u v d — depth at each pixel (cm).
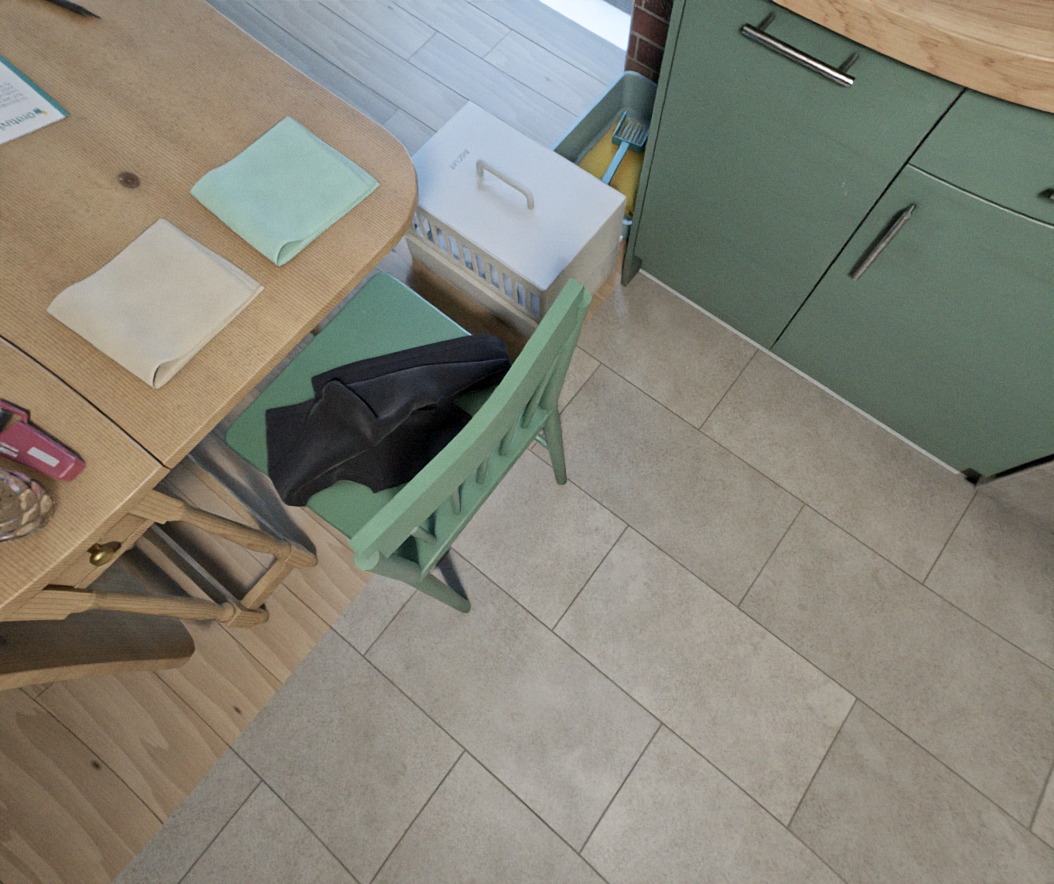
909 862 128.8
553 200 145.7
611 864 128.3
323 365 114.7
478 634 142.7
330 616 144.5
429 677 140.0
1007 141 85.4
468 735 136.1
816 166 104.1
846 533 149.0
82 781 135.5
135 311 84.5
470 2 205.9
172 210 90.5
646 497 152.4
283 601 145.7
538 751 134.9
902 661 139.9
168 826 132.3
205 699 139.3
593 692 138.5
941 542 148.1
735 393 160.9
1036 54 75.1
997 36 76.3
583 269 150.9
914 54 80.0
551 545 148.9
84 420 80.1
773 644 141.3
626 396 161.0
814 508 151.0
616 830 130.1
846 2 80.2
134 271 86.7
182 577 147.8
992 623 142.4
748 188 116.9
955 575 145.7
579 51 198.8
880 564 146.6
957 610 143.2
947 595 144.3
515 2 205.7
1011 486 133.1
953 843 130.0
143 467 78.0
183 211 90.4
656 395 161.0
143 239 88.4
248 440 110.2
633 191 175.8
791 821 130.5
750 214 121.6
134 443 79.1
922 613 143.1
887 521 149.8
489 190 146.8
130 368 81.2
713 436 157.2
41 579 74.5
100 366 82.5
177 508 91.5
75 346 83.5
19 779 136.4
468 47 199.9
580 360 164.5
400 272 173.8
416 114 191.6
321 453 107.2
